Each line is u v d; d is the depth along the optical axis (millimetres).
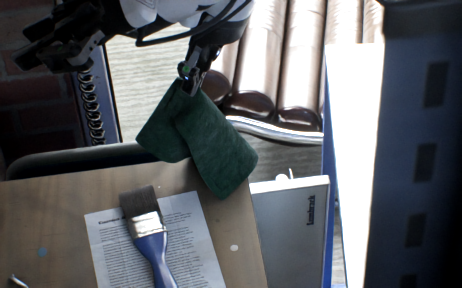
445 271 401
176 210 1430
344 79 1619
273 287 1824
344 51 1668
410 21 301
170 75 2991
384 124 335
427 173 355
